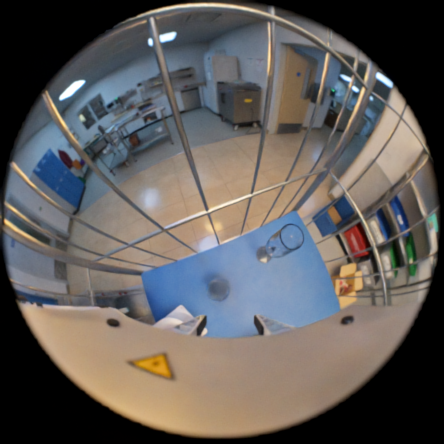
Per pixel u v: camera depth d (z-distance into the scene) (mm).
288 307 322
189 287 380
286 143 2087
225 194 1634
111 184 93
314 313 292
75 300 363
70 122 1202
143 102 2328
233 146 2069
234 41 771
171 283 387
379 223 558
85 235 1561
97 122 2117
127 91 1831
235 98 1595
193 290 375
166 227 211
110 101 1659
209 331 311
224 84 1520
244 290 365
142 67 1342
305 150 1995
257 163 157
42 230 51
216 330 312
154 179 1878
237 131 2316
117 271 288
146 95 2367
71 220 1763
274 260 396
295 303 324
